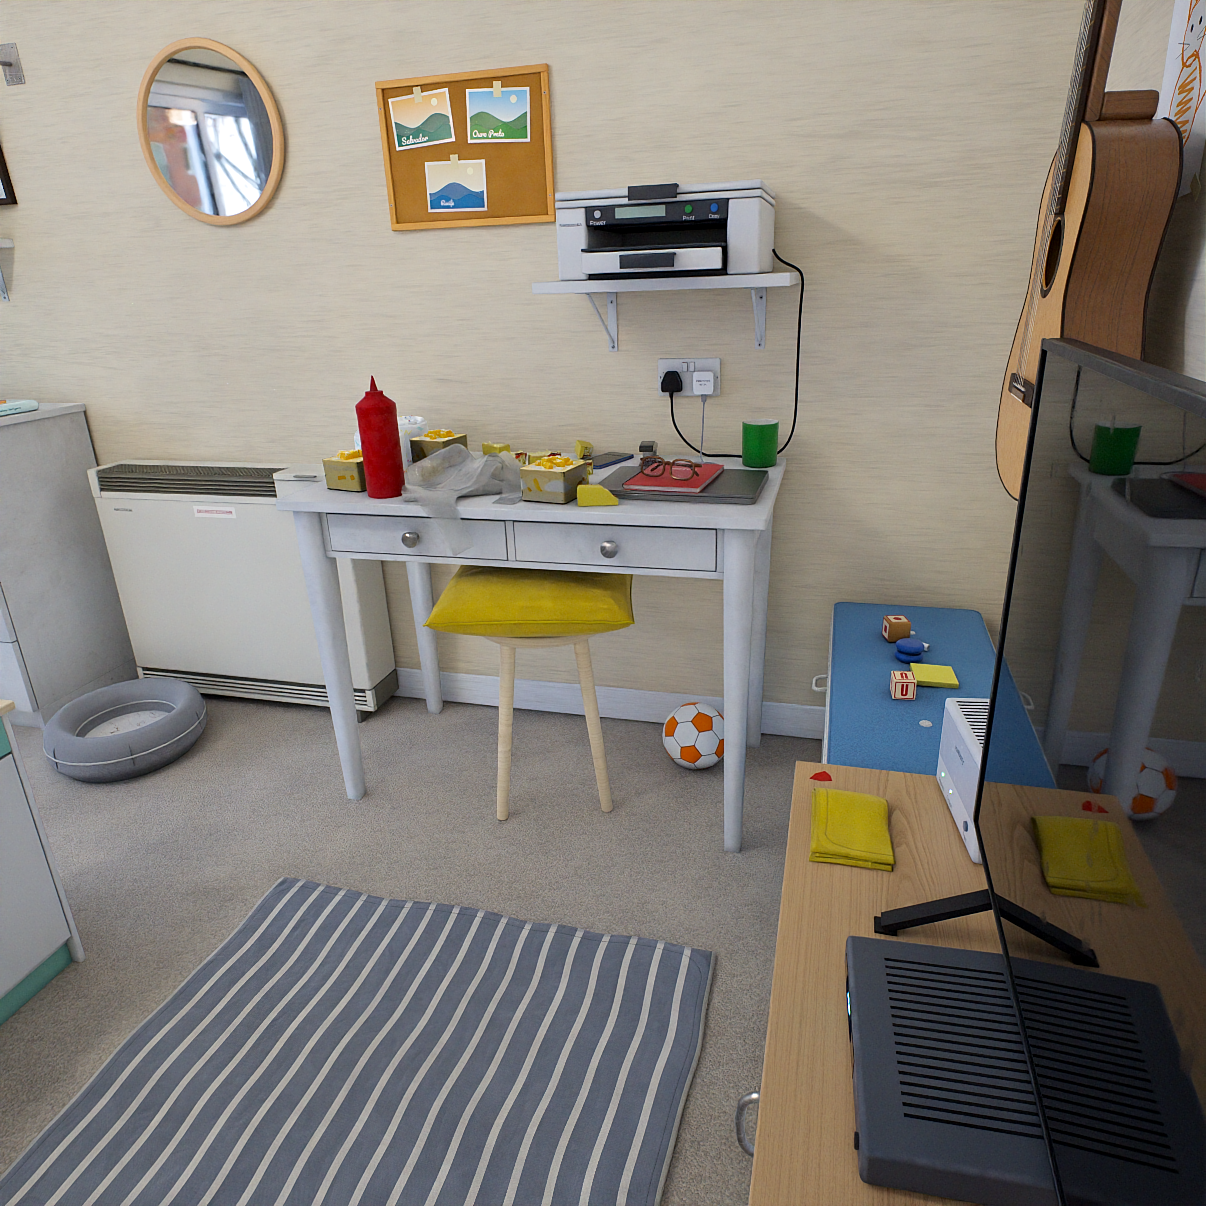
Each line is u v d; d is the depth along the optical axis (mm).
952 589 1976
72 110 2137
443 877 1743
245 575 2304
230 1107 1263
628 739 2232
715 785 2018
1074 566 657
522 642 1754
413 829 1899
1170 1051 432
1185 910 425
